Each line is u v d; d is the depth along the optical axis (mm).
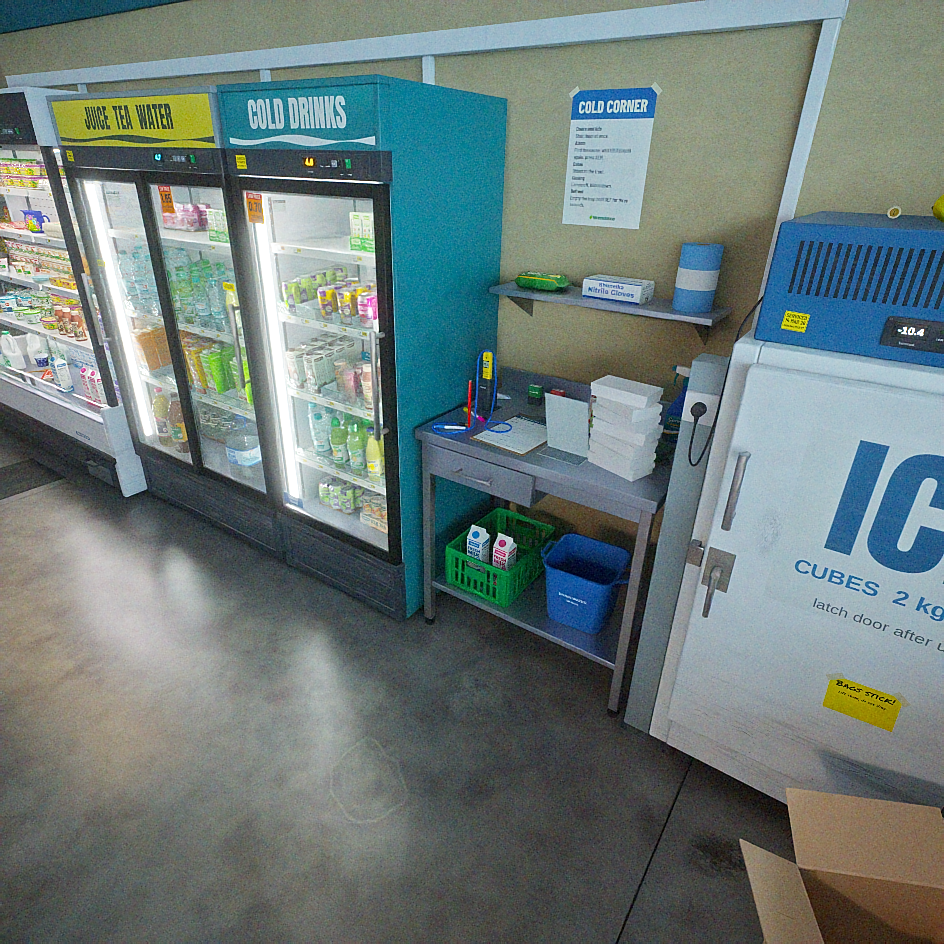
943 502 1241
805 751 1623
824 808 1344
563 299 2115
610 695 2141
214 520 3154
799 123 1731
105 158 2518
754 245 1938
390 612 2560
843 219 1426
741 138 1856
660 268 2126
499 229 2345
